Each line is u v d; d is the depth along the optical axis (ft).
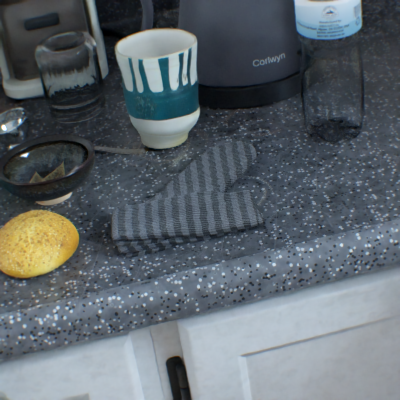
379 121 3.321
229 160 3.181
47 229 2.827
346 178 3.043
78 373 2.869
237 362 2.961
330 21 3.001
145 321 2.732
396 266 2.948
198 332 2.885
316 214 2.898
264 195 3.029
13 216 3.142
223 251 2.807
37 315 2.687
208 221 2.886
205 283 2.725
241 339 2.926
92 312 2.694
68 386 2.883
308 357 3.028
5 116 3.608
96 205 3.124
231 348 2.933
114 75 3.964
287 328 2.940
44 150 3.277
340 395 3.122
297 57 3.577
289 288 2.776
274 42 3.495
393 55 3.748
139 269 2.792
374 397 3.155
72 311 2.692
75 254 2.904
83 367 2.863
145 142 3.365
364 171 3.063
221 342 2.917
